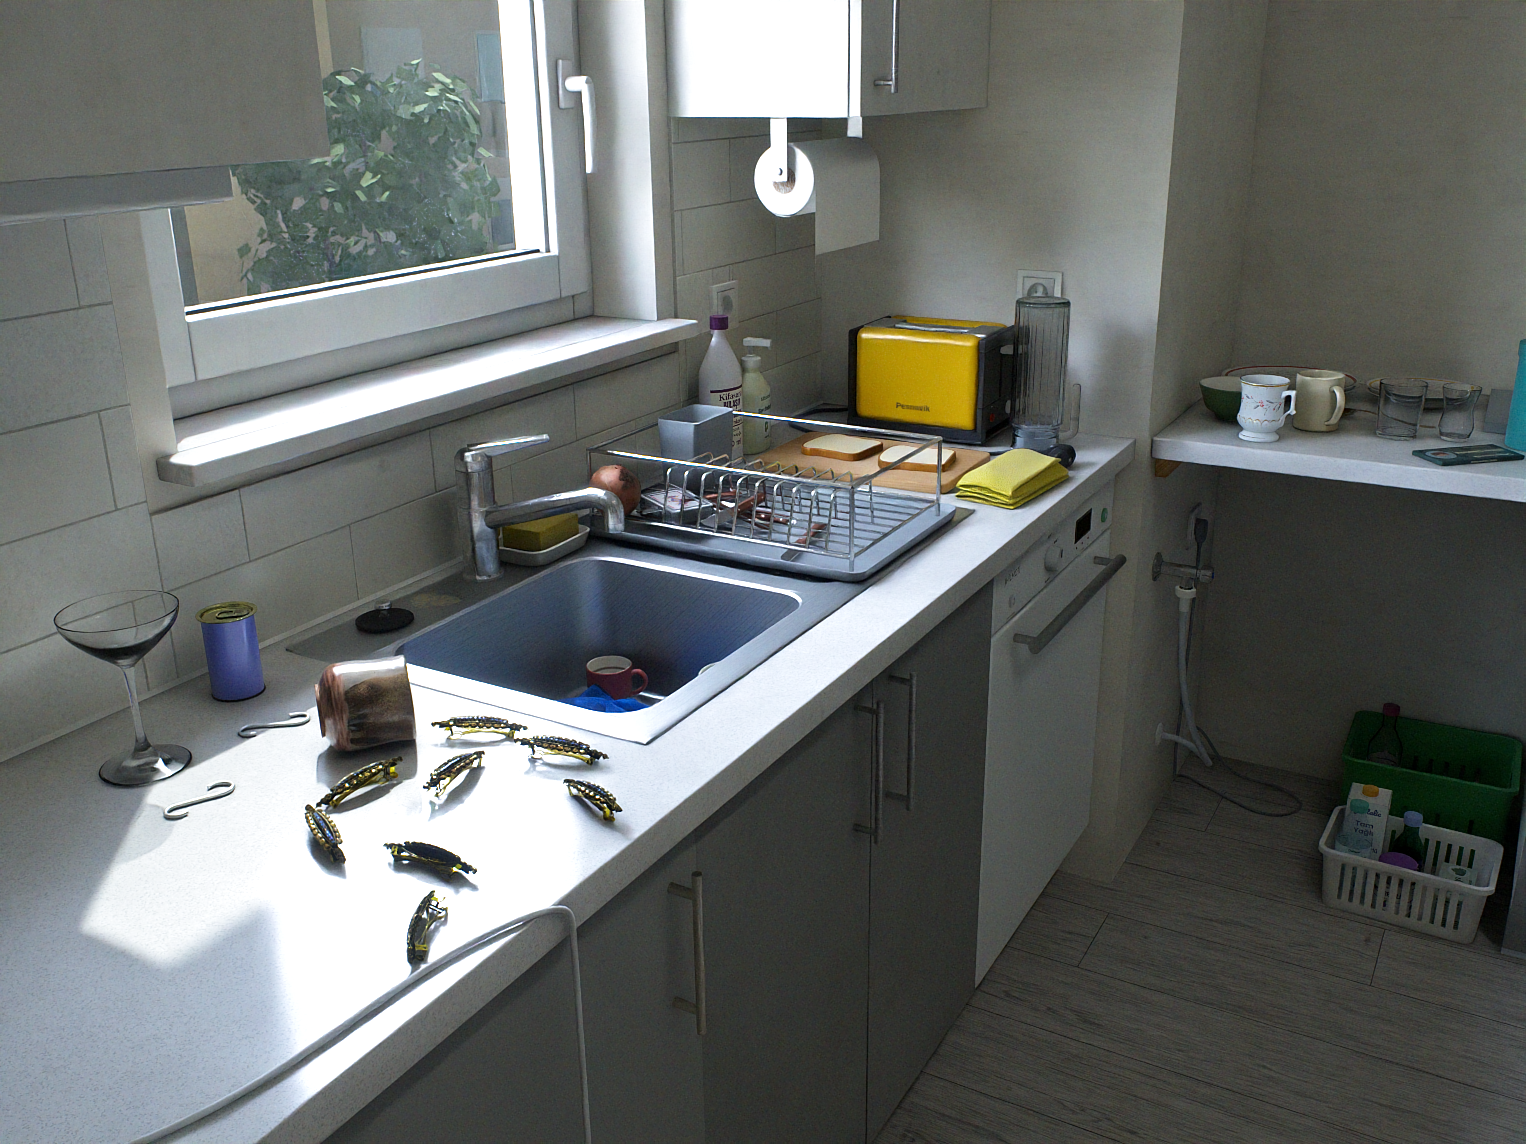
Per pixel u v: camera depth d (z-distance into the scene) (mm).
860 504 2052
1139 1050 2259
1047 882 2495
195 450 1459
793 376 2597
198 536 1486
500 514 1727
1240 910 2629
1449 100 2593
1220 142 2533
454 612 1671
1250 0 2561
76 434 1343
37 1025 955
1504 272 2634
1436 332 2723
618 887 1165
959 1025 2324
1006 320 2476
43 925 1068
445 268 1942
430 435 1774
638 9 2038
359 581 1705
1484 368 2700
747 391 2316
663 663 1852
